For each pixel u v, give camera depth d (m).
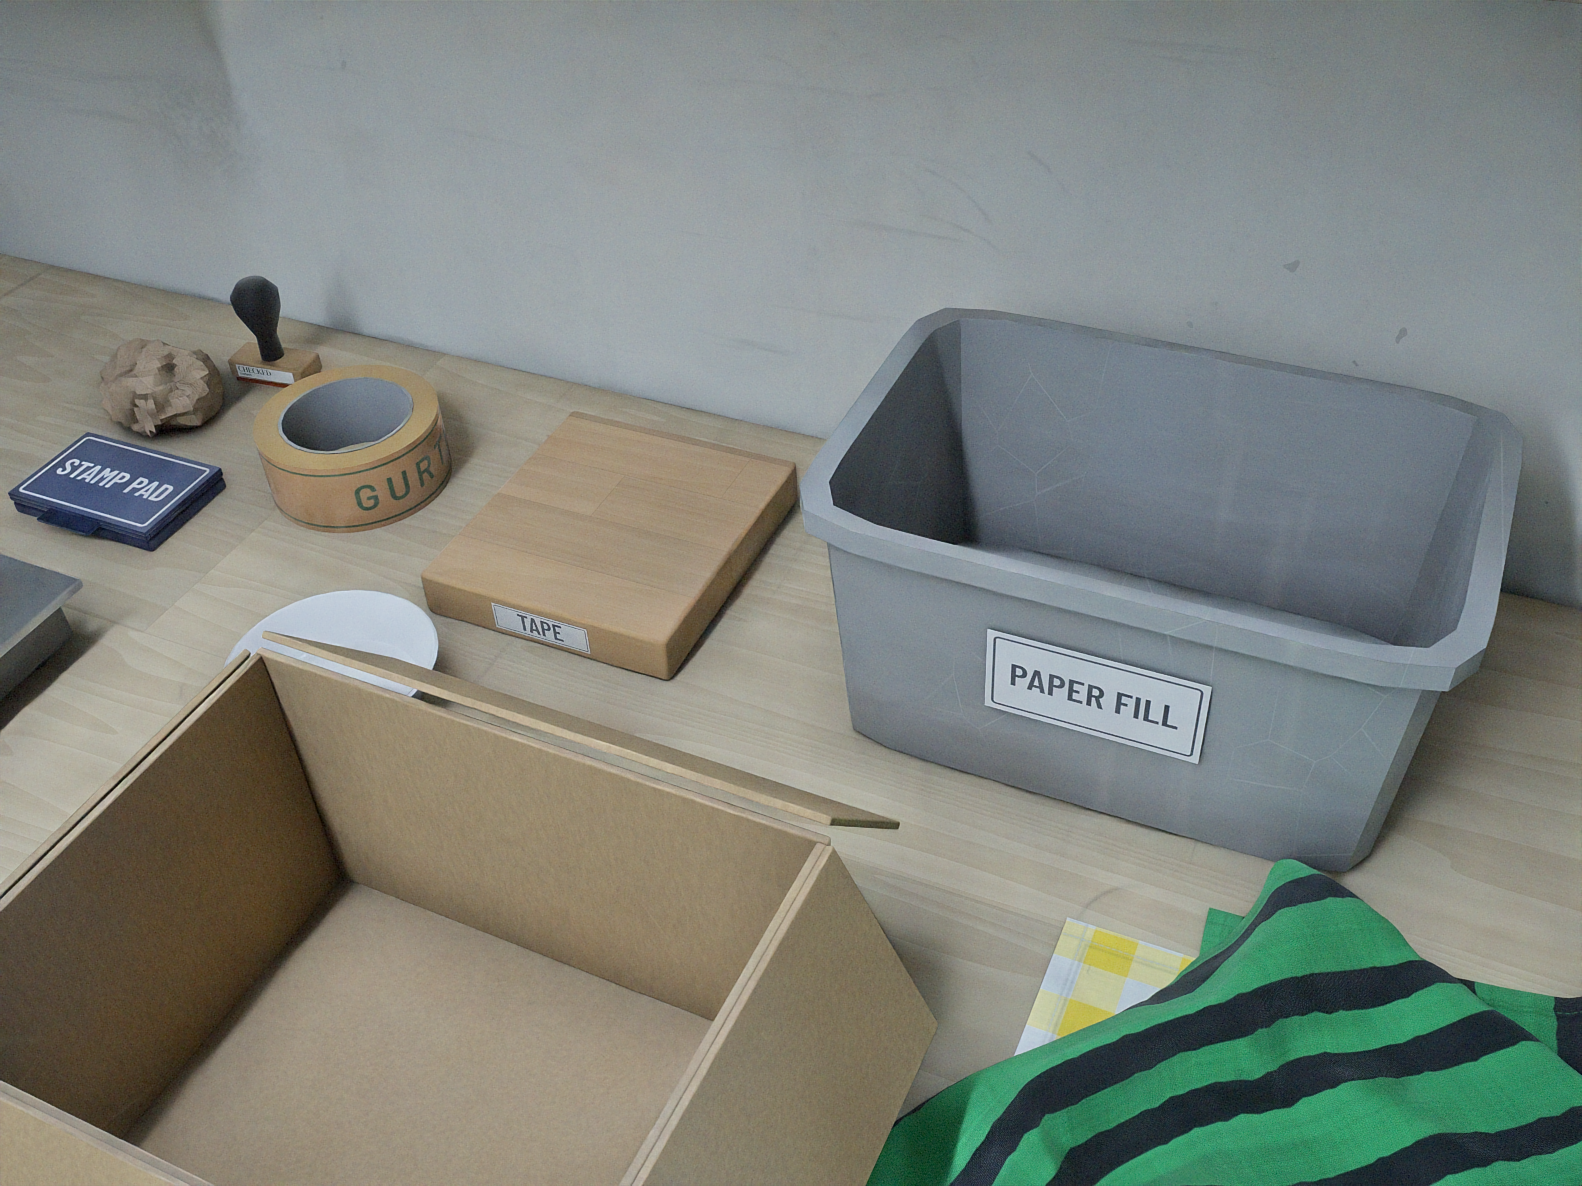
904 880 0.734
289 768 0.685
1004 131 0.839
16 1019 0.574
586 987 0.692
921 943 0.707
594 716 0.824
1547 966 0.683
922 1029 0.589
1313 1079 0.637
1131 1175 0.616
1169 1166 0.617
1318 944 0.659
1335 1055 0.646
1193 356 0.786
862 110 0.866
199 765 0.631
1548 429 0.816
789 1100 0.522
